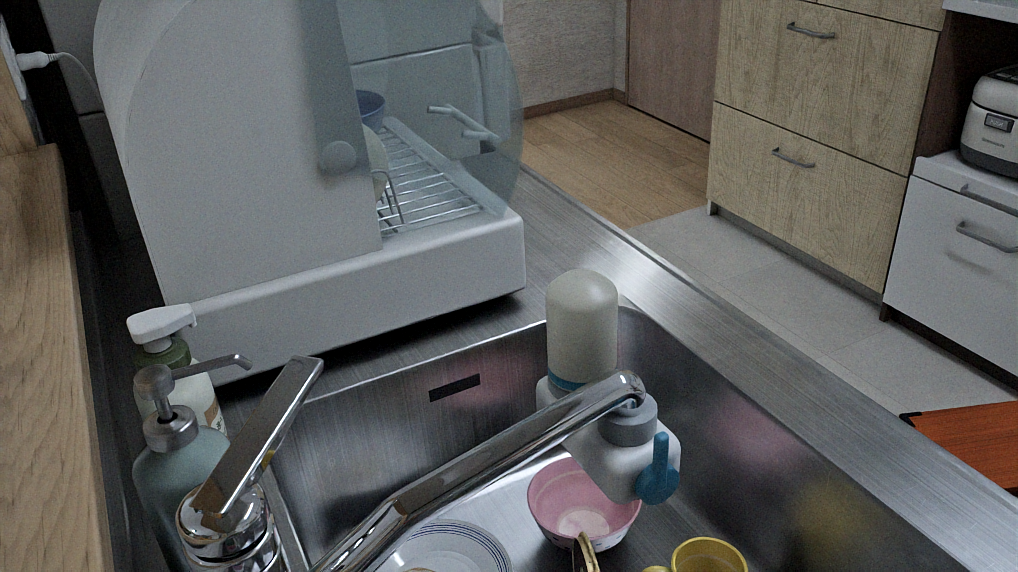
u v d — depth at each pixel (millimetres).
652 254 1015
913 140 2088
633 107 3989
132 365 876
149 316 672
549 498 894
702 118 3537
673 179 3250
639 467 559
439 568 851
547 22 3766
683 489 913
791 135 2463
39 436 519
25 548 439
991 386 2071
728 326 878
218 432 605
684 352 854
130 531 595
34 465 496
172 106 690
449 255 871
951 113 2050
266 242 784
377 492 892
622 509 878
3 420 534
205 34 677
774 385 789
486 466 518
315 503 850
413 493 509
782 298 2471
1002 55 2041
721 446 835
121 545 582
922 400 2040
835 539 715
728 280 2576
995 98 1880
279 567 466
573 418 535
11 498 472
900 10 2015
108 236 1899
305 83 733
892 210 2209
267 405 490
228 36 686
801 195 2497
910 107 2068
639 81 3875
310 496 842
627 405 556
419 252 852
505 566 830
